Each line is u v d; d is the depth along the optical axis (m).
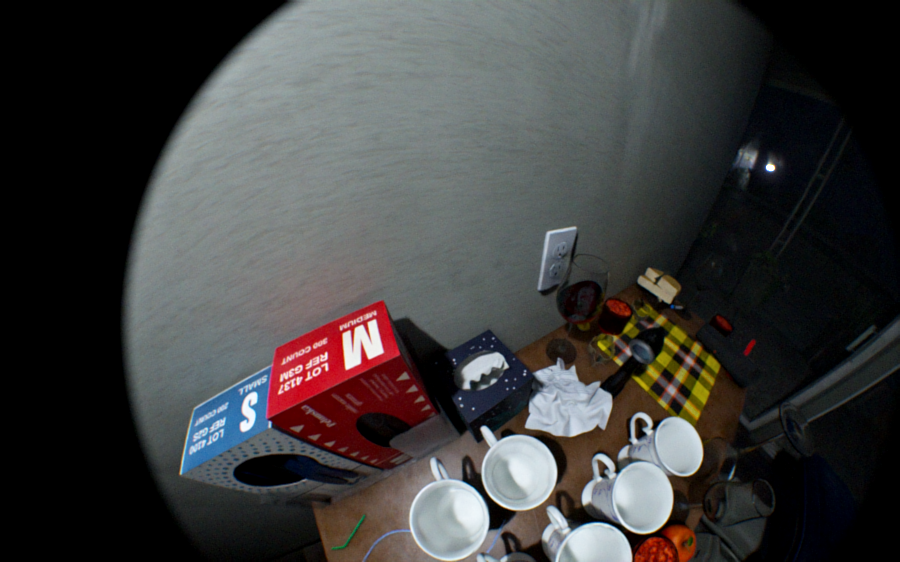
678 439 0.257
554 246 0.324
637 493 0.235
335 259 0.154
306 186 0.104
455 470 0.304
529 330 0.460
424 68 0.096
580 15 0.099
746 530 0.535
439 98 0.119
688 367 0.471
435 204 0.184
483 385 0.310
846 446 0.751
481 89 0.129
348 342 0.160
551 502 0.278
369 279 0.188
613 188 0.320
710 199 0.792
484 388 0.283
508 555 0.216
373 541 0.205
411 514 0.161
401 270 0.206
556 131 0.196
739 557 0.514
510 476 0.284
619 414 0.387
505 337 0.419
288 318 0.149
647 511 0.195
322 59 0.056
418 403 0.215
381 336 0.169
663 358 0.489
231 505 0.172
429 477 0.290
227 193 0.066
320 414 0.135
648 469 0.210
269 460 0.135
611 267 0.517
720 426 0.356
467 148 0.163
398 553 0.201
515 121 0.166
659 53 0.158
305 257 0.134
